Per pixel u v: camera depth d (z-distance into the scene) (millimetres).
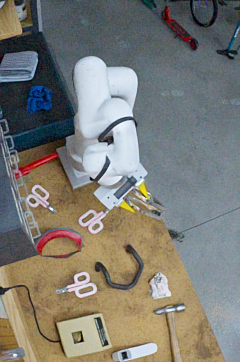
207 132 2488
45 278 1022
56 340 931
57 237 1066
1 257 832
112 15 3126
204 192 2243
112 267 1062
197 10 3370
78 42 2857
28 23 1589
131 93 829
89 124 686
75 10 3132
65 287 1010
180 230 2099
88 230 1113
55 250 1069
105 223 1130
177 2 3410
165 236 1128
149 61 2805
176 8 3332
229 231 2125
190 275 1966
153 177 2259
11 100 1300
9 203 719
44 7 3139
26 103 1298
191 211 2168
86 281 1024
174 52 2908
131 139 669
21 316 902
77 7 3165
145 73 2724
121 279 1046
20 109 1281
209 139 2458
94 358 916
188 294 1039
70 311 981
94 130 690
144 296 1026
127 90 813
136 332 968
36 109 1275
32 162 1133
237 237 2109
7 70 1293
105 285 1032
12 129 1233
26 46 1471
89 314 983
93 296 1011
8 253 824
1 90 1323
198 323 994
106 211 1144
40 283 1013
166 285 1013
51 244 1077
